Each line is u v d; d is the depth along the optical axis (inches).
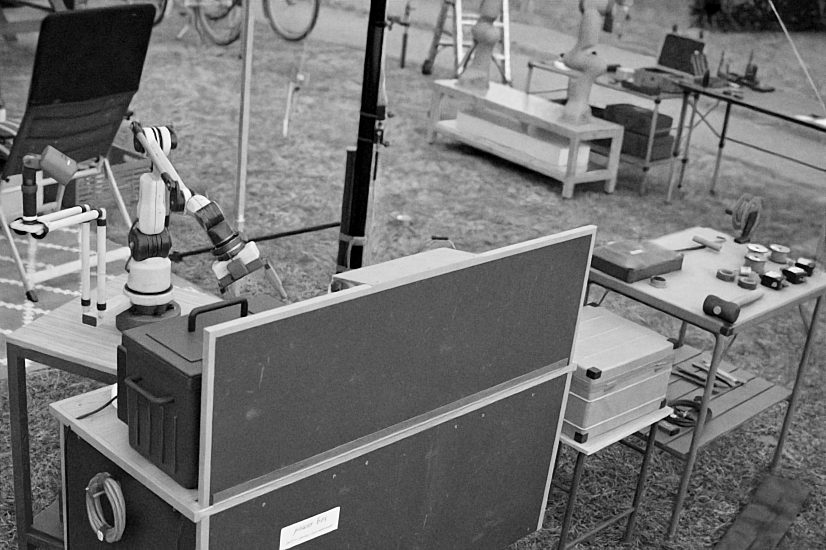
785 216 258.91
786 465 152.99
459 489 101.14
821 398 172.29
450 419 95.90
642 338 121.26
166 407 80.95
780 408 168.20
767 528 136.66
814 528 139.16
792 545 135.40
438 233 224.73
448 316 90.01
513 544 131.87
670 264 131.60
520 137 261.63
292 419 82.63
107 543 92.07
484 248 217.90
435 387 92.67
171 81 327.99
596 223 235.11
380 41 166.64
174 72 338.59
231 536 83.25
